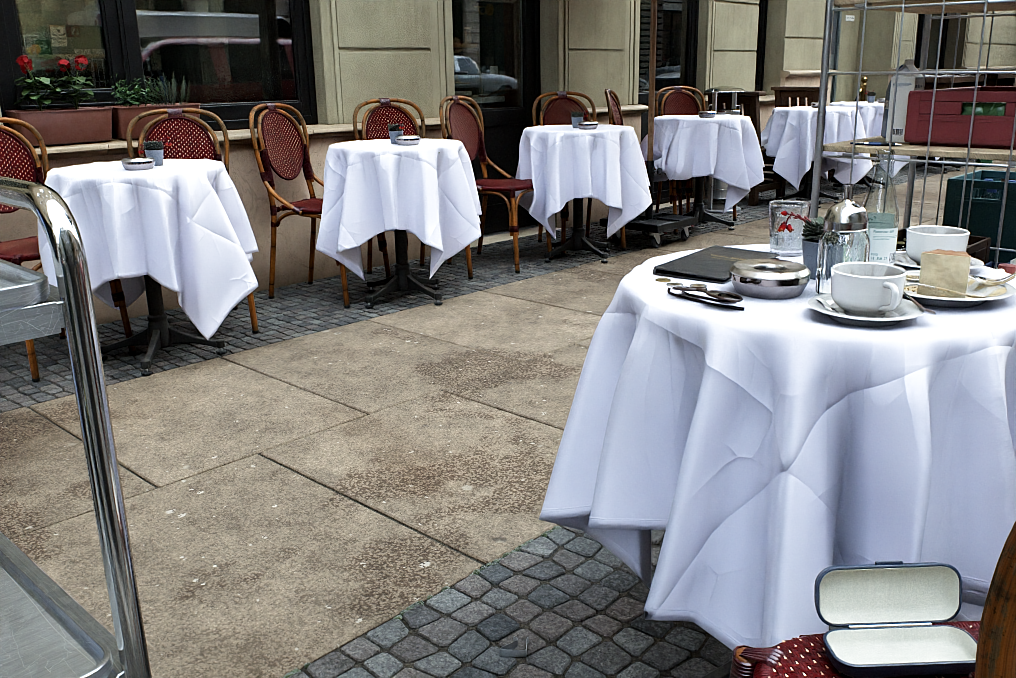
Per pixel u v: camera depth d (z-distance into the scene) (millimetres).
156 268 3224
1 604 925
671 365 1288
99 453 763
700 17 7250
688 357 1269
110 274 3258
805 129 6785
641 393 1314
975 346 1130
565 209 5346
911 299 1197
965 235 1422
